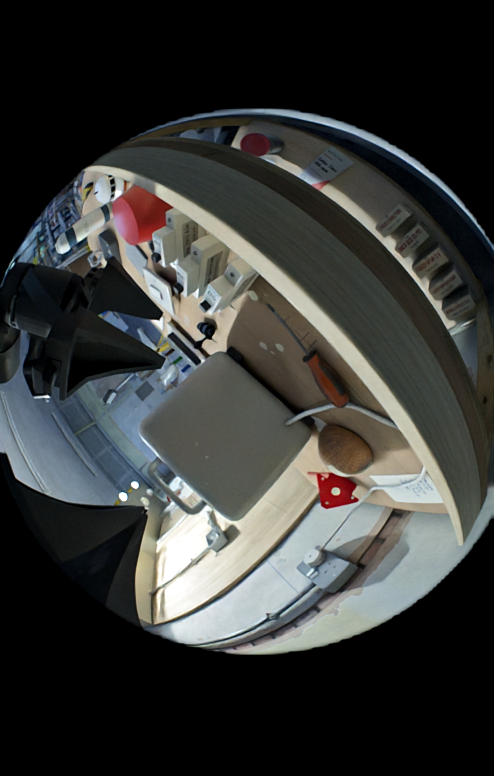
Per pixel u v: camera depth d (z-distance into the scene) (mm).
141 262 407
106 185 199
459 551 150
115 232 405
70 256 2055
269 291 253
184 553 1051
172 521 1827
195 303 396
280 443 366
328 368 262
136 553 65
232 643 246
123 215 218
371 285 147
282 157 584
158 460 360
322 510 677
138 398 7388
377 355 131
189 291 248
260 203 137
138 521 84
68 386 129
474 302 447
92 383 8045
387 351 135
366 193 534
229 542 873
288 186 156
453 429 147
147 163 125
